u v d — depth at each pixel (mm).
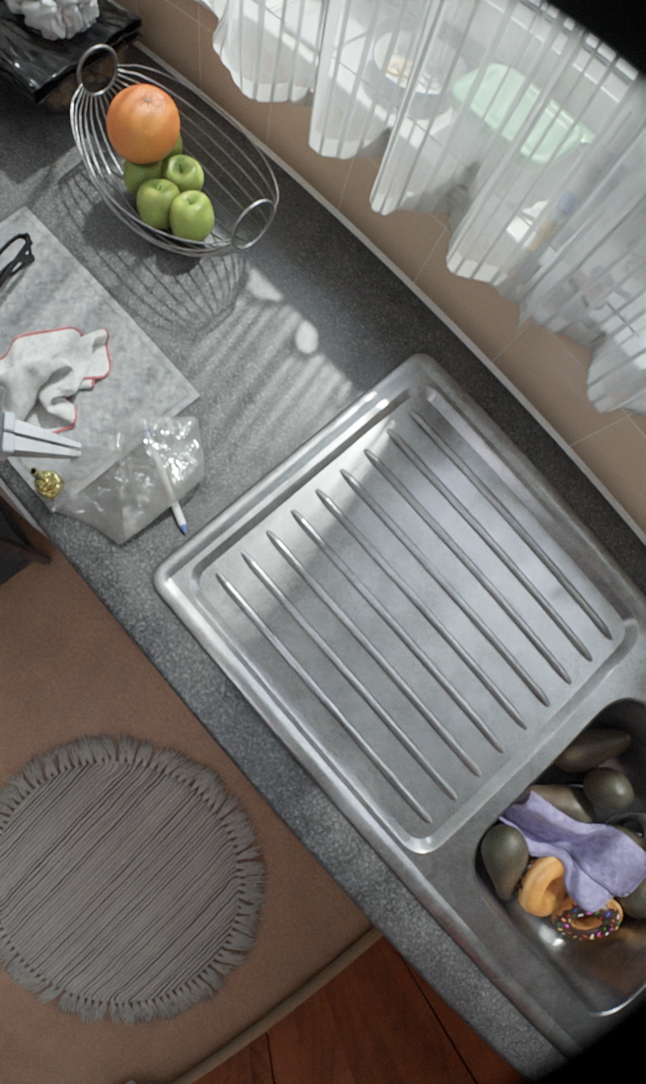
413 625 670
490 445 696
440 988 595
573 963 708
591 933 710
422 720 652
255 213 749
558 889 731
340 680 659
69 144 768
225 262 736
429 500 694
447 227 611
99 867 1452
